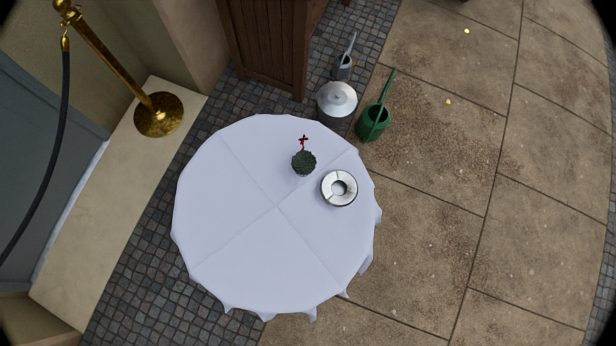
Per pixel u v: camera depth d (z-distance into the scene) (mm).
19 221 1277
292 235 861
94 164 1642
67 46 961
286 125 946
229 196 884
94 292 1461
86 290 1461
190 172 894
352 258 847
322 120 1701
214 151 917
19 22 895
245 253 842
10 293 1288
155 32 1301
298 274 833
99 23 1282
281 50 1417
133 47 1540
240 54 1584
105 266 1500
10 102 1029
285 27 1254
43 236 1469
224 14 1296
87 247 1521
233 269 828
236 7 1249
